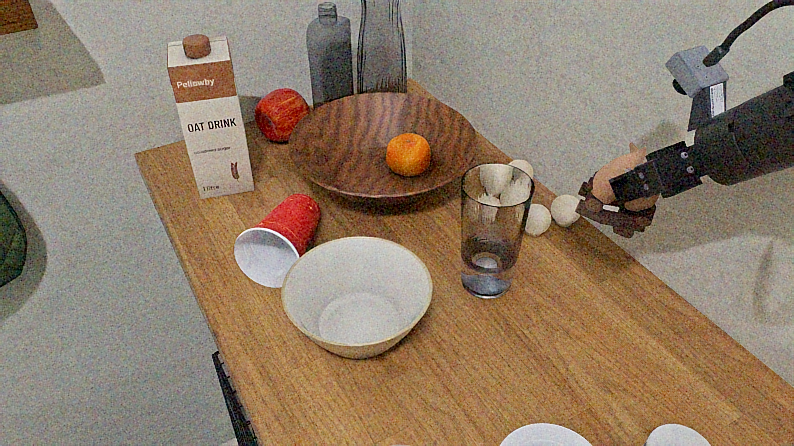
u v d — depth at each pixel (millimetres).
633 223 622
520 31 833
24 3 762
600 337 682
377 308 704
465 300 723
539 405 618
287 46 982
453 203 857
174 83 754
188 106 776
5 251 885
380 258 706
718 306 690
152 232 1048
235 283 744
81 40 831
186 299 1164
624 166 588
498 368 652
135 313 1124
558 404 619
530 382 639
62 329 1067
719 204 646
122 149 942
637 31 667
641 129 705
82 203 959
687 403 620
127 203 996
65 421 1184
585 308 714
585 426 601
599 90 742
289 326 695
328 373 647
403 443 588
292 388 634
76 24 817
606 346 673
